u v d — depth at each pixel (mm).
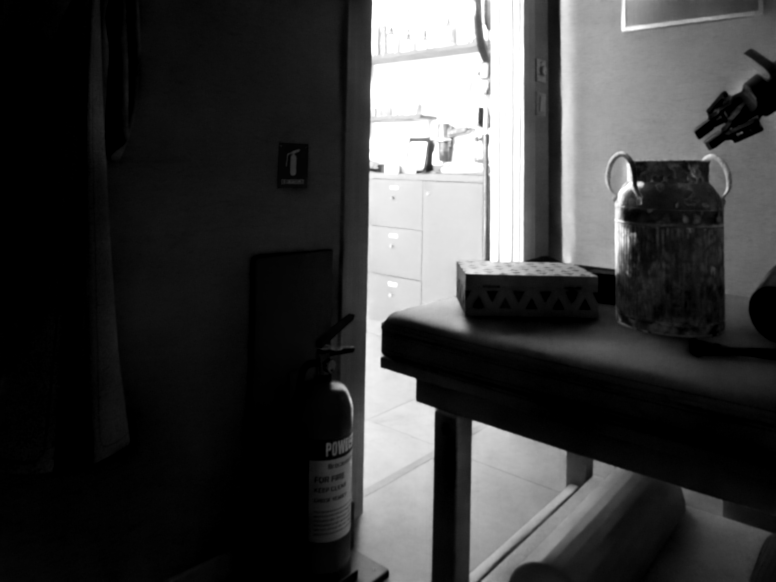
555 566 932
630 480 1202
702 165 961
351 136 1673
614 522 1064
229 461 1350
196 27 1336
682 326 915
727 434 703
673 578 1037
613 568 973
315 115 1594
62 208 961
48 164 966
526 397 886
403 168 3551
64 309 944
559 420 855
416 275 3270
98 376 959
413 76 3899
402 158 3909
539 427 918
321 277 1548
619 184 2399
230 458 1352
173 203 1277
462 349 953
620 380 795
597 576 941
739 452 691
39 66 991
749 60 1216
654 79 2339
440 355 983
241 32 1427
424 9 3880
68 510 1083
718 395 721
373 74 4123
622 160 2398
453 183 3158
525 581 956
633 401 778
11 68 944
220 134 1372
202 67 1344
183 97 1305
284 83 1519
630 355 839
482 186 2829
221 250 1361
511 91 2445
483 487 1804
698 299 916
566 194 2543
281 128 1506
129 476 1174
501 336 944
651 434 771
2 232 1027
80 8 1000
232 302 1376
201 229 1325
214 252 1347
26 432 895
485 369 927
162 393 1237
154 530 1207
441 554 1008
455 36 3706
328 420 1329
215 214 1353
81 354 955
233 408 1365
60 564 1066
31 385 909
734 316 1049
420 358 1009
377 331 3478
